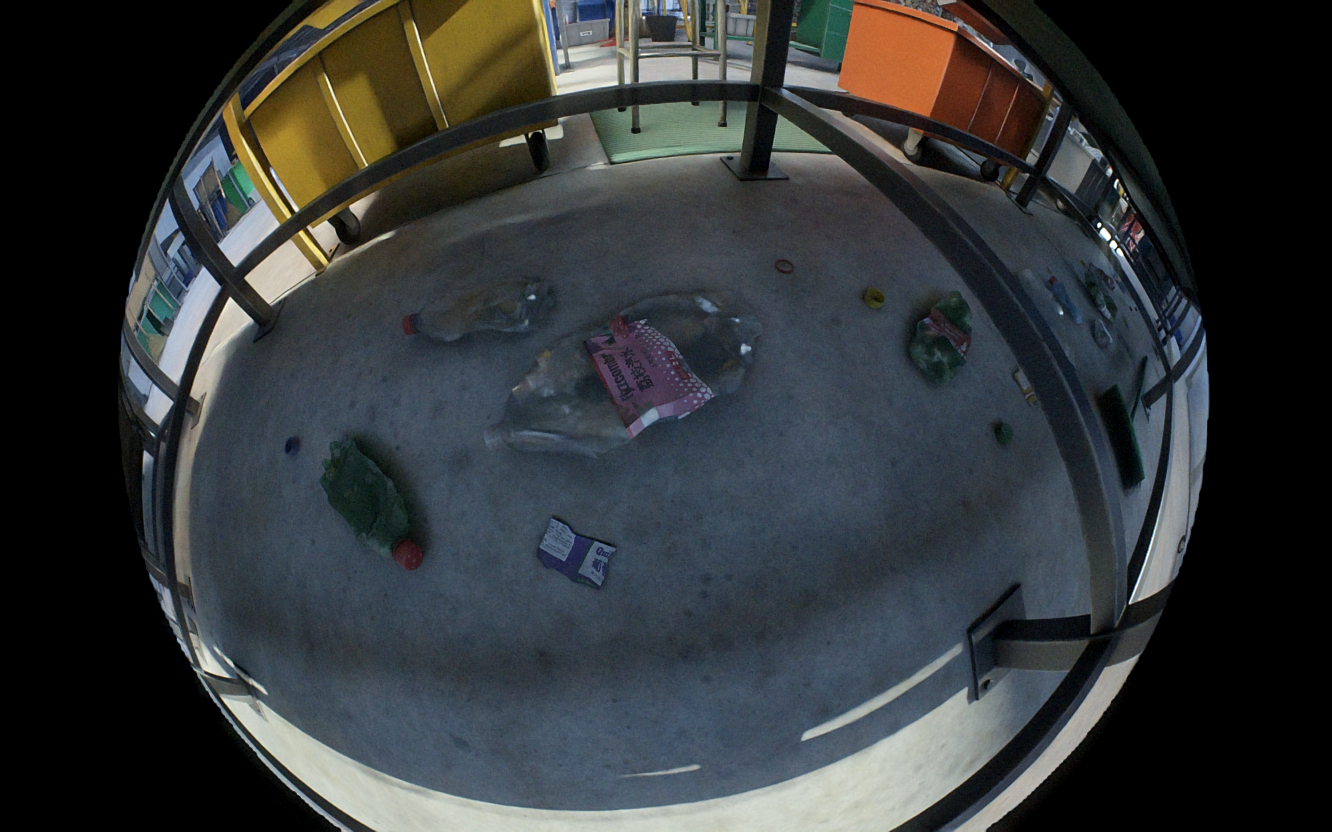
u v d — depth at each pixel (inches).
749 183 24.34
